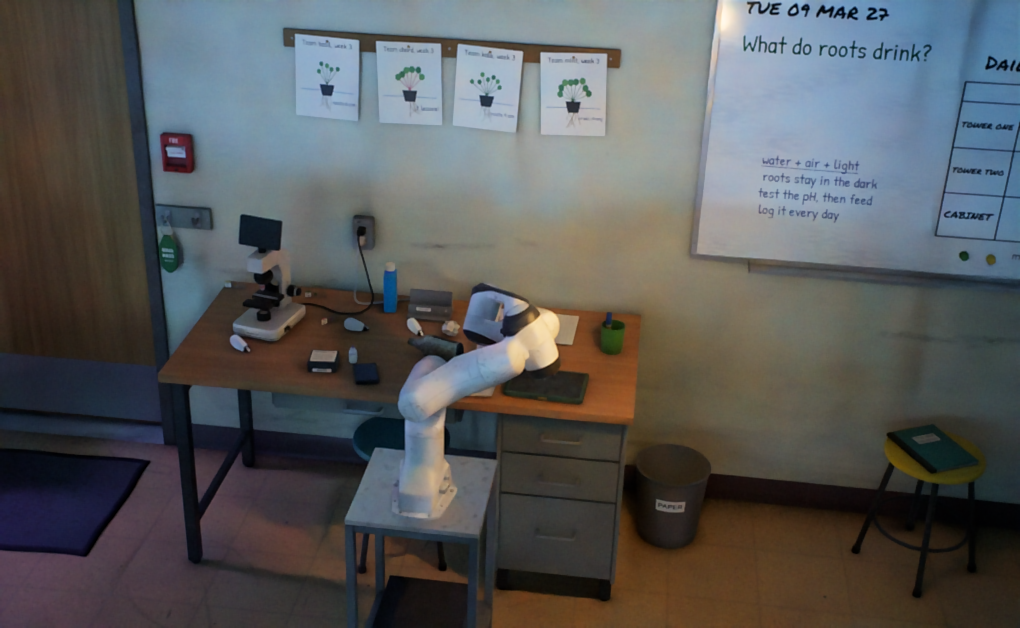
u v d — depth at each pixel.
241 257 4.730
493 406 3.999
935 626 4.295
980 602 4.413
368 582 4.408
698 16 4.128
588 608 4.319
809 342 4.583
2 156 4.803
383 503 3.669
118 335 5.085
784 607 4.355
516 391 4.039
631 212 4.453
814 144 4.248
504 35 4.237
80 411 5.268
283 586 4.379
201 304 4.841
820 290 4.489
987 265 4.355
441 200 4.526
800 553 4.621
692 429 4.802
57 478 4.904
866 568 4.557
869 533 4.741
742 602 4.371
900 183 4.269
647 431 4.832
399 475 3.796
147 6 4.354
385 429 4.425
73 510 4.726
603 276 4.574
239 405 4.881
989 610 4.378
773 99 4.200
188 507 4.366
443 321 4.471
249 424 4.914
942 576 4.531
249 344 4.298
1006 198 4.245
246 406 4.879
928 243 4.348
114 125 4.688
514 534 4.241
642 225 4.469
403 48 4.287
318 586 4.383
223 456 5.070
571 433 4.041
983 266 4.358
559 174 4.426
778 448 4.790
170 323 4.895
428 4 4.225
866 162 4.252
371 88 4.378
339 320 4.470
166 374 4.107
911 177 4.255
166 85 4.471
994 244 4.320
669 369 4.704
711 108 4.234
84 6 4.504
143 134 4.551
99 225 4.879
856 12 4.045
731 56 4.156
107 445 5.119
